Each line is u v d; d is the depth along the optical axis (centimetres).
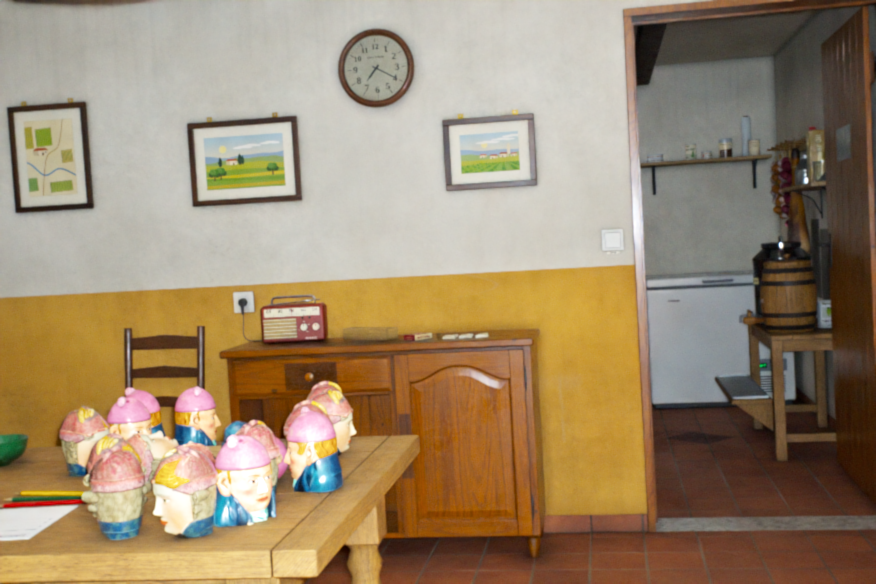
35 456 252.1
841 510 452.9
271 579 168.8
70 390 469.3
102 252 463.7
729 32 657.4
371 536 238.6
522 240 437.3
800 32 660.6
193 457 172.0
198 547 166.7
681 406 720.9
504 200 437.4
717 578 375.5
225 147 452.1
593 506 439.2
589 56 429.2
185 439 244.1
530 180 433.5
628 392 434.5
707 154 761.8
